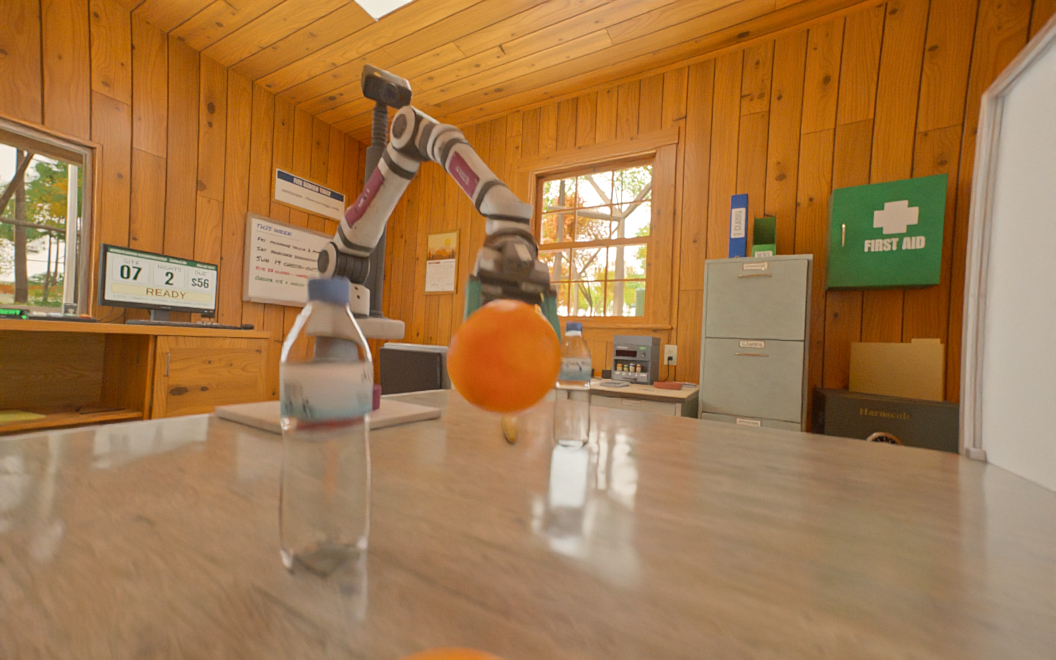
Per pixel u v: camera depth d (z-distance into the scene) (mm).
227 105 2651
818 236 2043
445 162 611
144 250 2326
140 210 2309
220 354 2174
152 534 329
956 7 1856
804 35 2109
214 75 2591
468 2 2021
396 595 262
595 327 2560
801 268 1541
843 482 552
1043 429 608
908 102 1906
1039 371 619
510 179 2965
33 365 2015
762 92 2188
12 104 1967
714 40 2187
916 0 1917
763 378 1590
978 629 271
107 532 333
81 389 2141
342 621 237
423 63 2478
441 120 3111
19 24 1990
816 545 363
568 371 658
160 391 1972
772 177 2150
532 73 2515
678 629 243
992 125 770
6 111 1954
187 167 2480
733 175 2241
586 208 2757
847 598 288
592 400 1885
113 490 414
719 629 246
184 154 2468
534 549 329
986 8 1814
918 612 281
